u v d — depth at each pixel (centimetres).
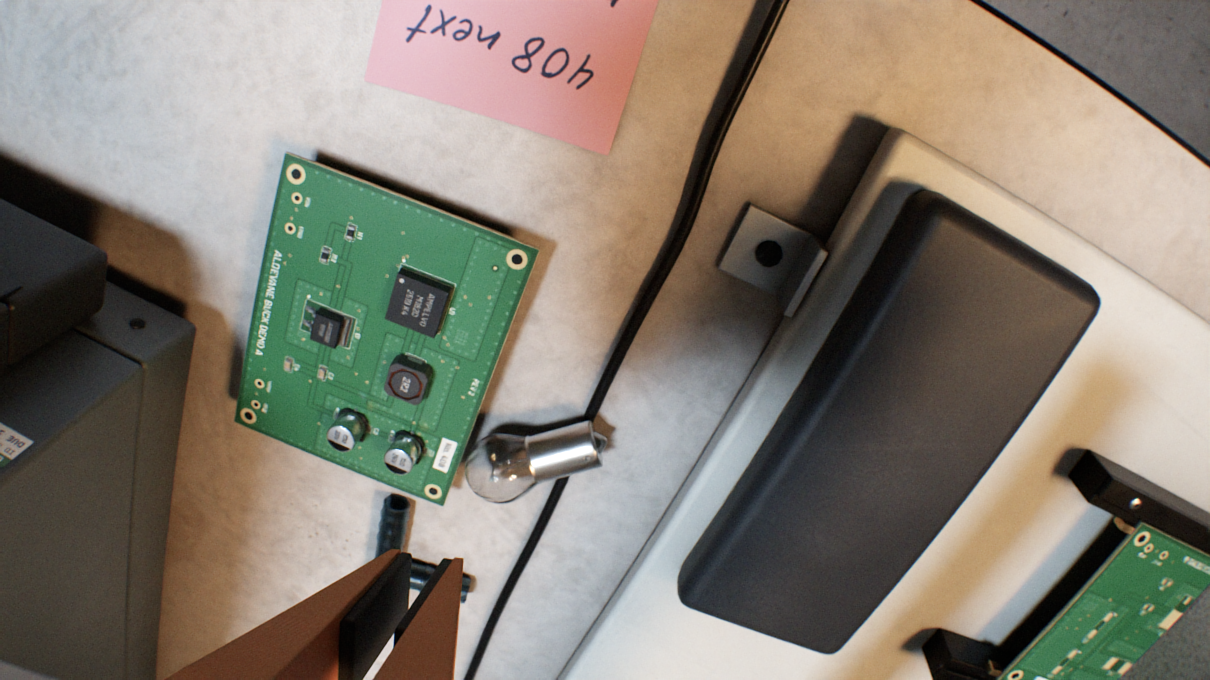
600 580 27.6
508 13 19.9
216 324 24.9
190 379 26.0
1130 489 19.8
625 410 24.5
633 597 25.5
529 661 29.9
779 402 21.9
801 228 21.3
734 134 20.6
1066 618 22.2
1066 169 19.8
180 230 23.6
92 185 23.2
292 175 20.7
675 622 25.8
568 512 26.4
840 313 20.6
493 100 20.9
